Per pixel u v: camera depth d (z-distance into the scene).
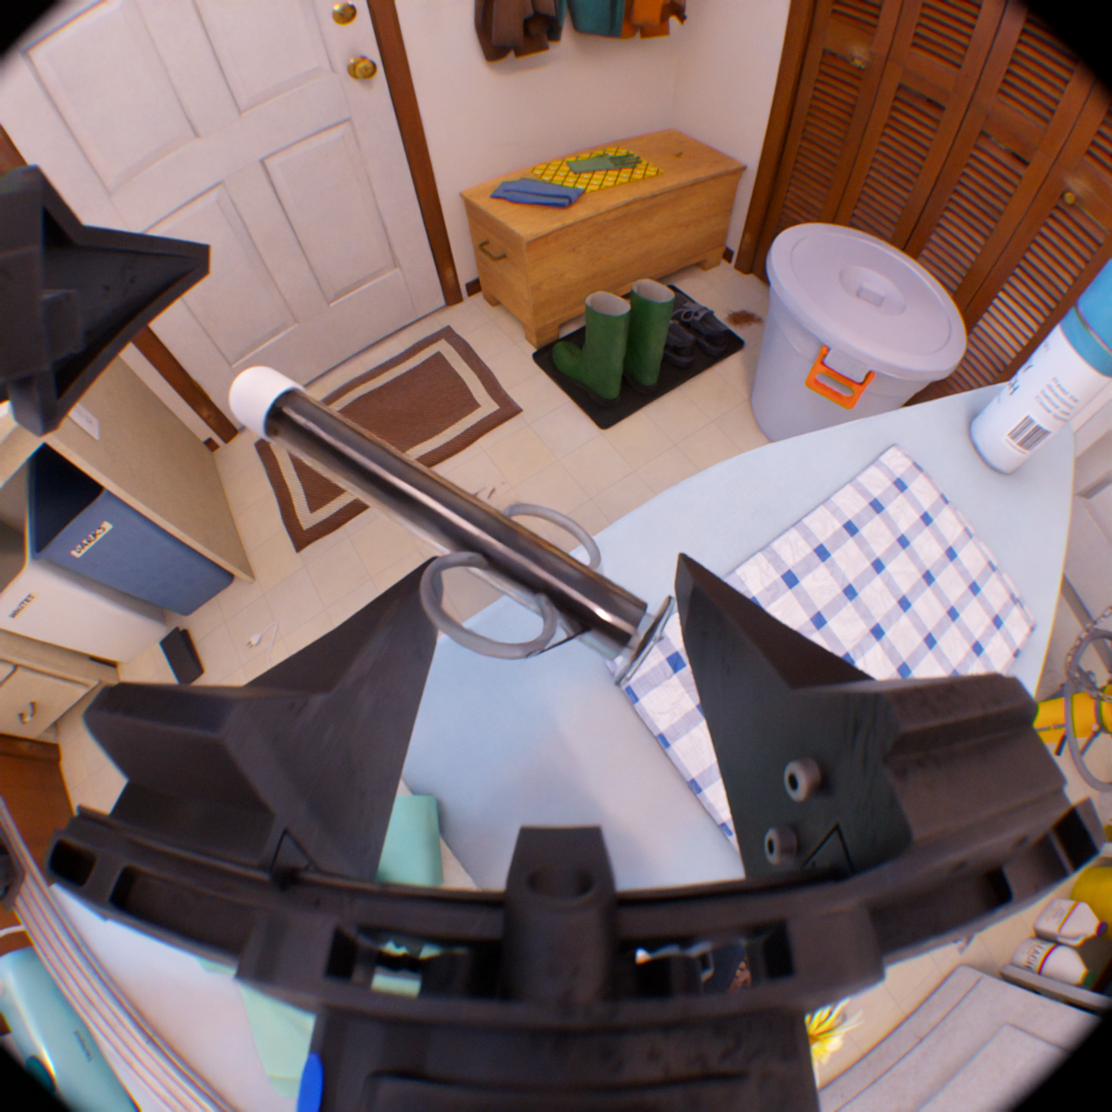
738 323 1.617
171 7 0.471
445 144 1.183
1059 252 0.680
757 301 1.660
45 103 0.452
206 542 1.153
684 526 0.368
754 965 0.051
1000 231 0.791
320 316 1.443
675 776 0.304
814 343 0.976
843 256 1.011
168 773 0.055
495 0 0.770
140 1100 0.186
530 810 0.302
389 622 0.095
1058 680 1.060
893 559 0.341
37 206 0.053
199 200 0.913
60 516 0.935
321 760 0.071
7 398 0.092
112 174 0.702
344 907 0.054
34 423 0.077
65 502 0.977
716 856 0.281
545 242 1.238
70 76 0.448
